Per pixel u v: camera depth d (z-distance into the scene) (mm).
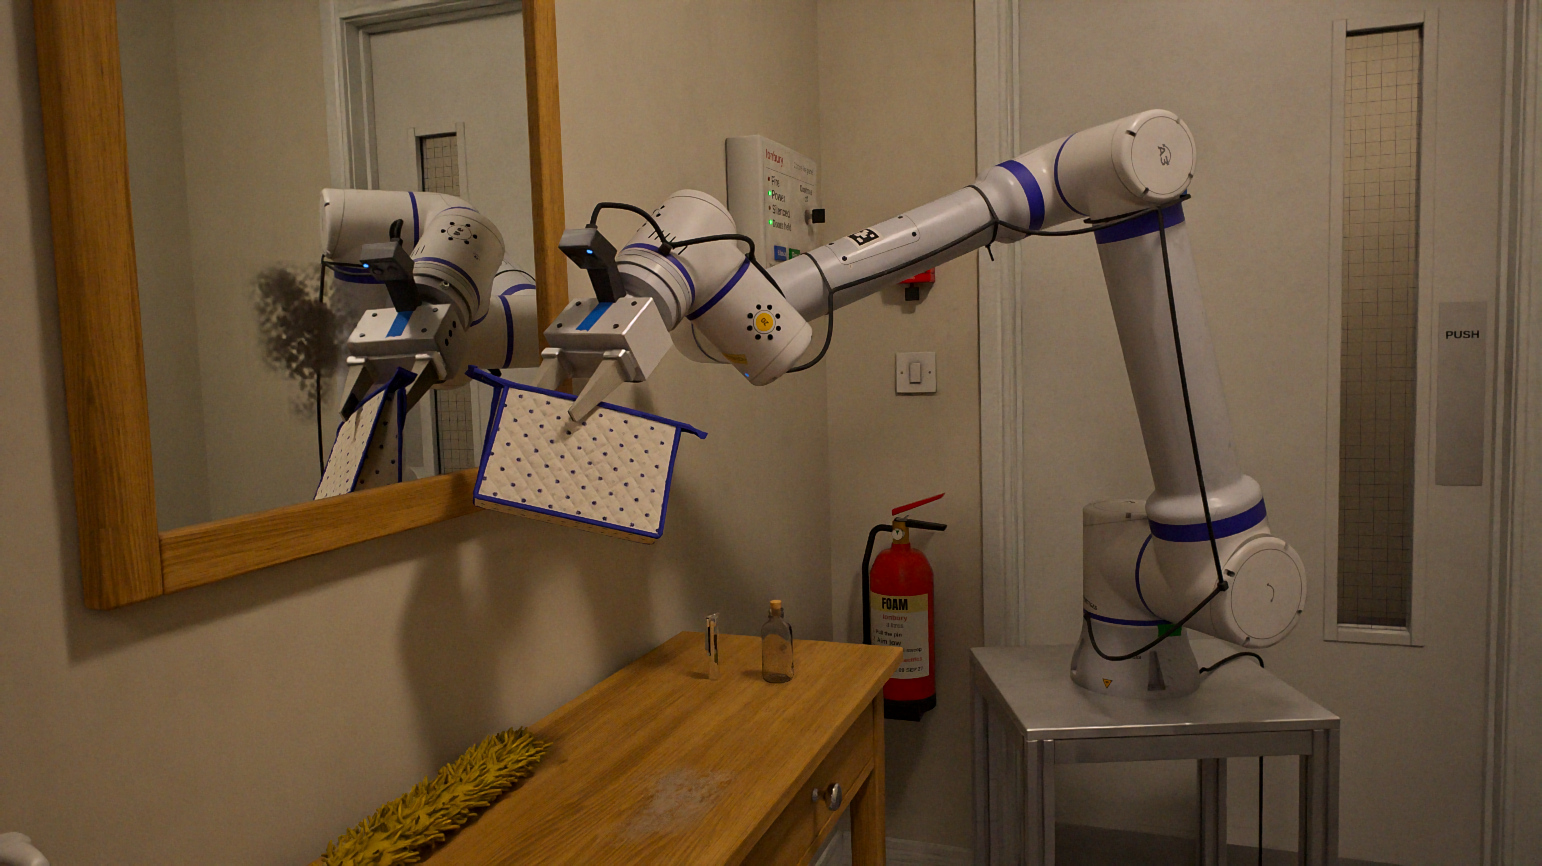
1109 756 1546
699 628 1711
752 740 1160
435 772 1099
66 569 733
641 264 1146
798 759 1104
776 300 1247
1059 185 1485
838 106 2269
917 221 1455
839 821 2417
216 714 848
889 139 2237
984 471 2215
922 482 2280
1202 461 1458
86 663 746
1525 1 1837
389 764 1035
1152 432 1485
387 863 856
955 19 2169
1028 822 1550
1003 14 2120
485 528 1178
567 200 1336
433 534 1096
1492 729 1994
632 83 1496
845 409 2324
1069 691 1694
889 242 1435
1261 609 1471
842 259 1414
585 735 1189
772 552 2022
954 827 2325
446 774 979
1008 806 2263
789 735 1171
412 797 945
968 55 2166
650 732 1192
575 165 1354
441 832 962
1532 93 1833
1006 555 2216
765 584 1987
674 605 1625
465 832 961
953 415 2244
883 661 1425
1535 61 1827
